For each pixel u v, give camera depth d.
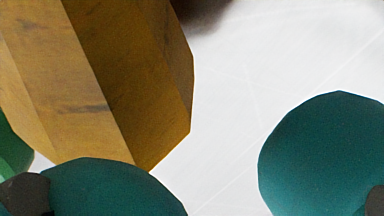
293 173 0.172
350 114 0.173
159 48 0.186
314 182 0.169
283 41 0.200
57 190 0.147
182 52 0.199
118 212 0.145
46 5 0.167
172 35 0.194
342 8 0.185
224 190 0.266
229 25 0.202
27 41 0.173
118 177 0.150
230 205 0.273
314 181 0.169
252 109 0.226
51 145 0.194
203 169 0.260
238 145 0.243
